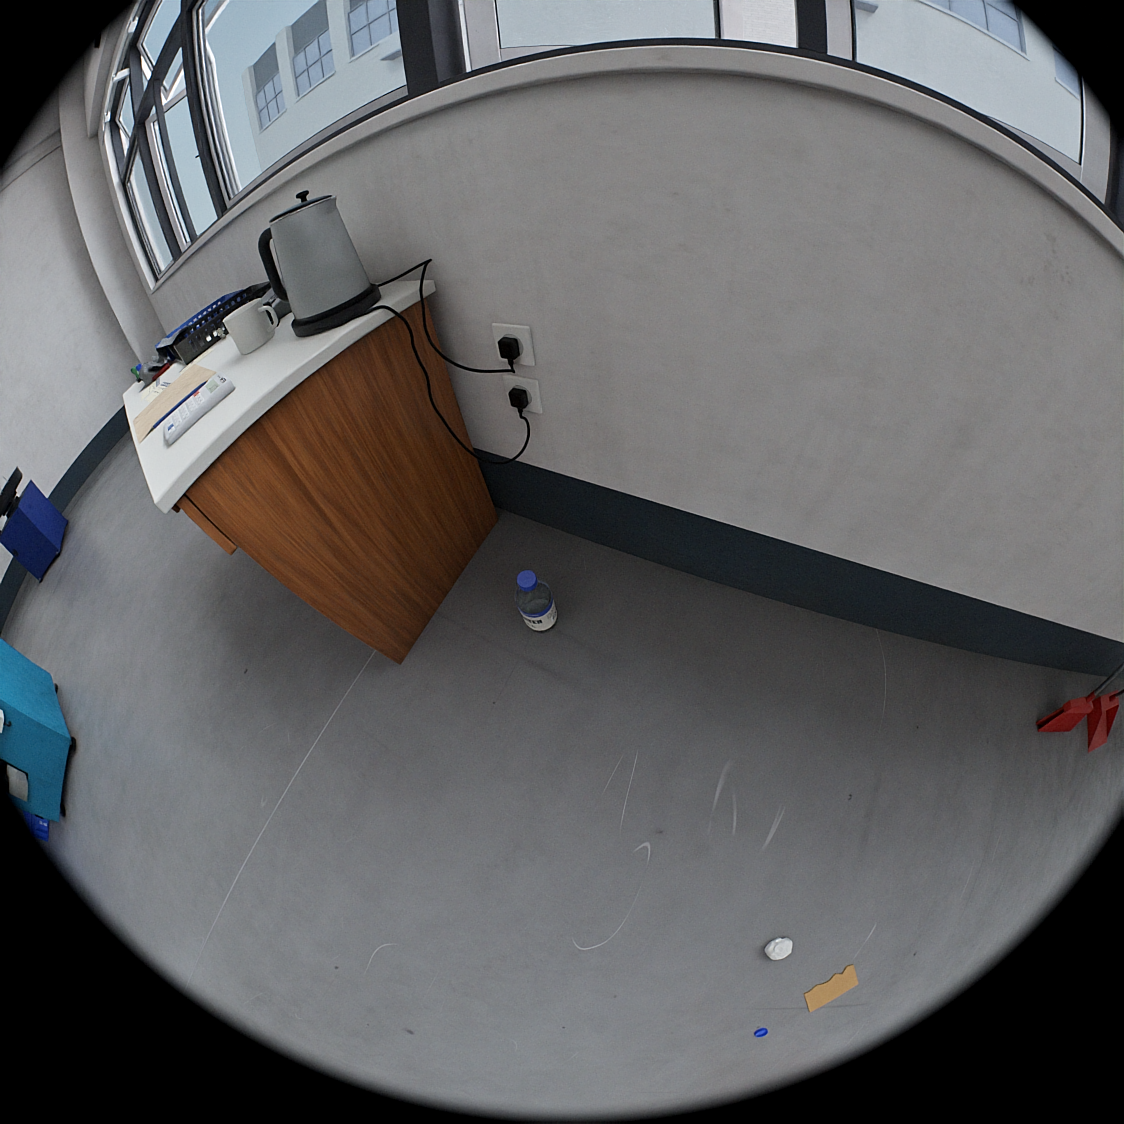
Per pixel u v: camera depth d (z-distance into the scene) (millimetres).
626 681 819
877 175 246
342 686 813
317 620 948
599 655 869
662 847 537
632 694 795
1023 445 317
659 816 589
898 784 495
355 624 688
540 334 651
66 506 1493
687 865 498
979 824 289
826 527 661
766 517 723
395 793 630
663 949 348
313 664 851
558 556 1075
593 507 972
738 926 359
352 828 549
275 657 854
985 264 226
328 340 486
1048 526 338
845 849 428
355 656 876
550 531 1137
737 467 669
